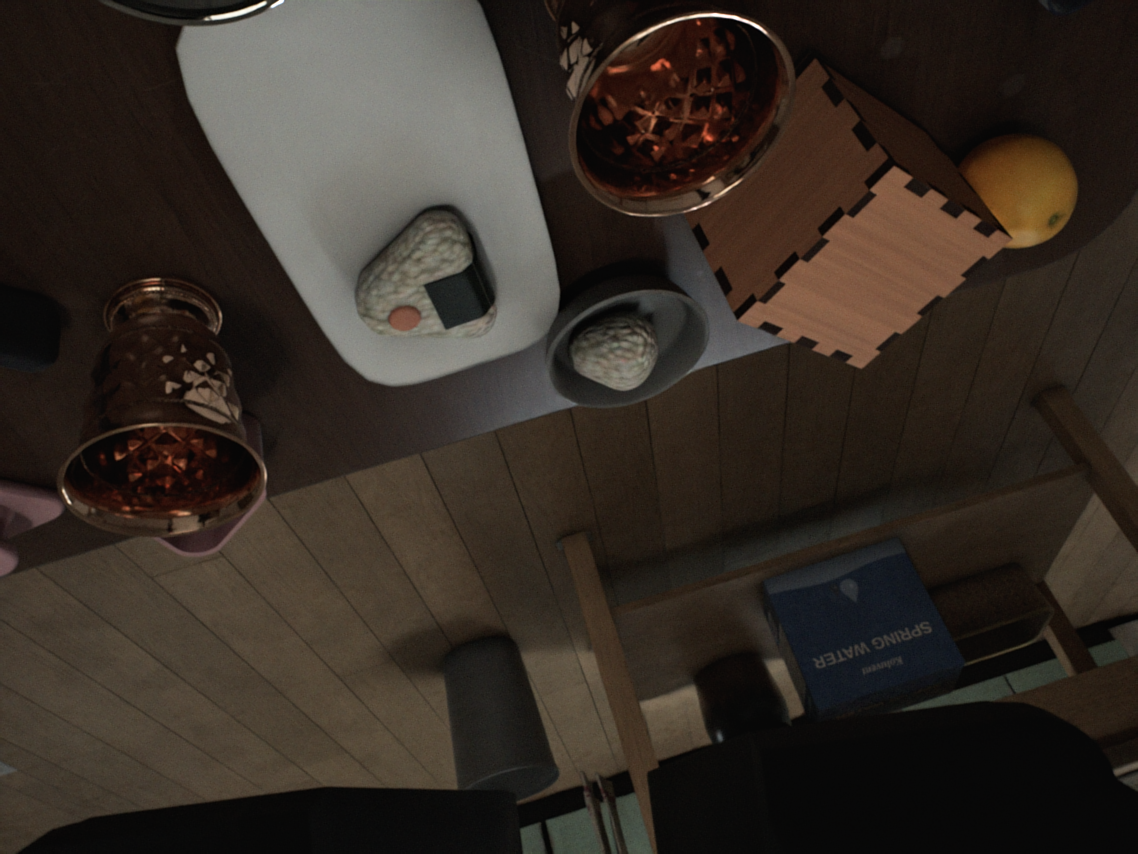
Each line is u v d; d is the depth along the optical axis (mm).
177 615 2154
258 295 527
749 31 352
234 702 2557
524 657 2816
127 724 2497
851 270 483
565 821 3828
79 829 84
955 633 2497
